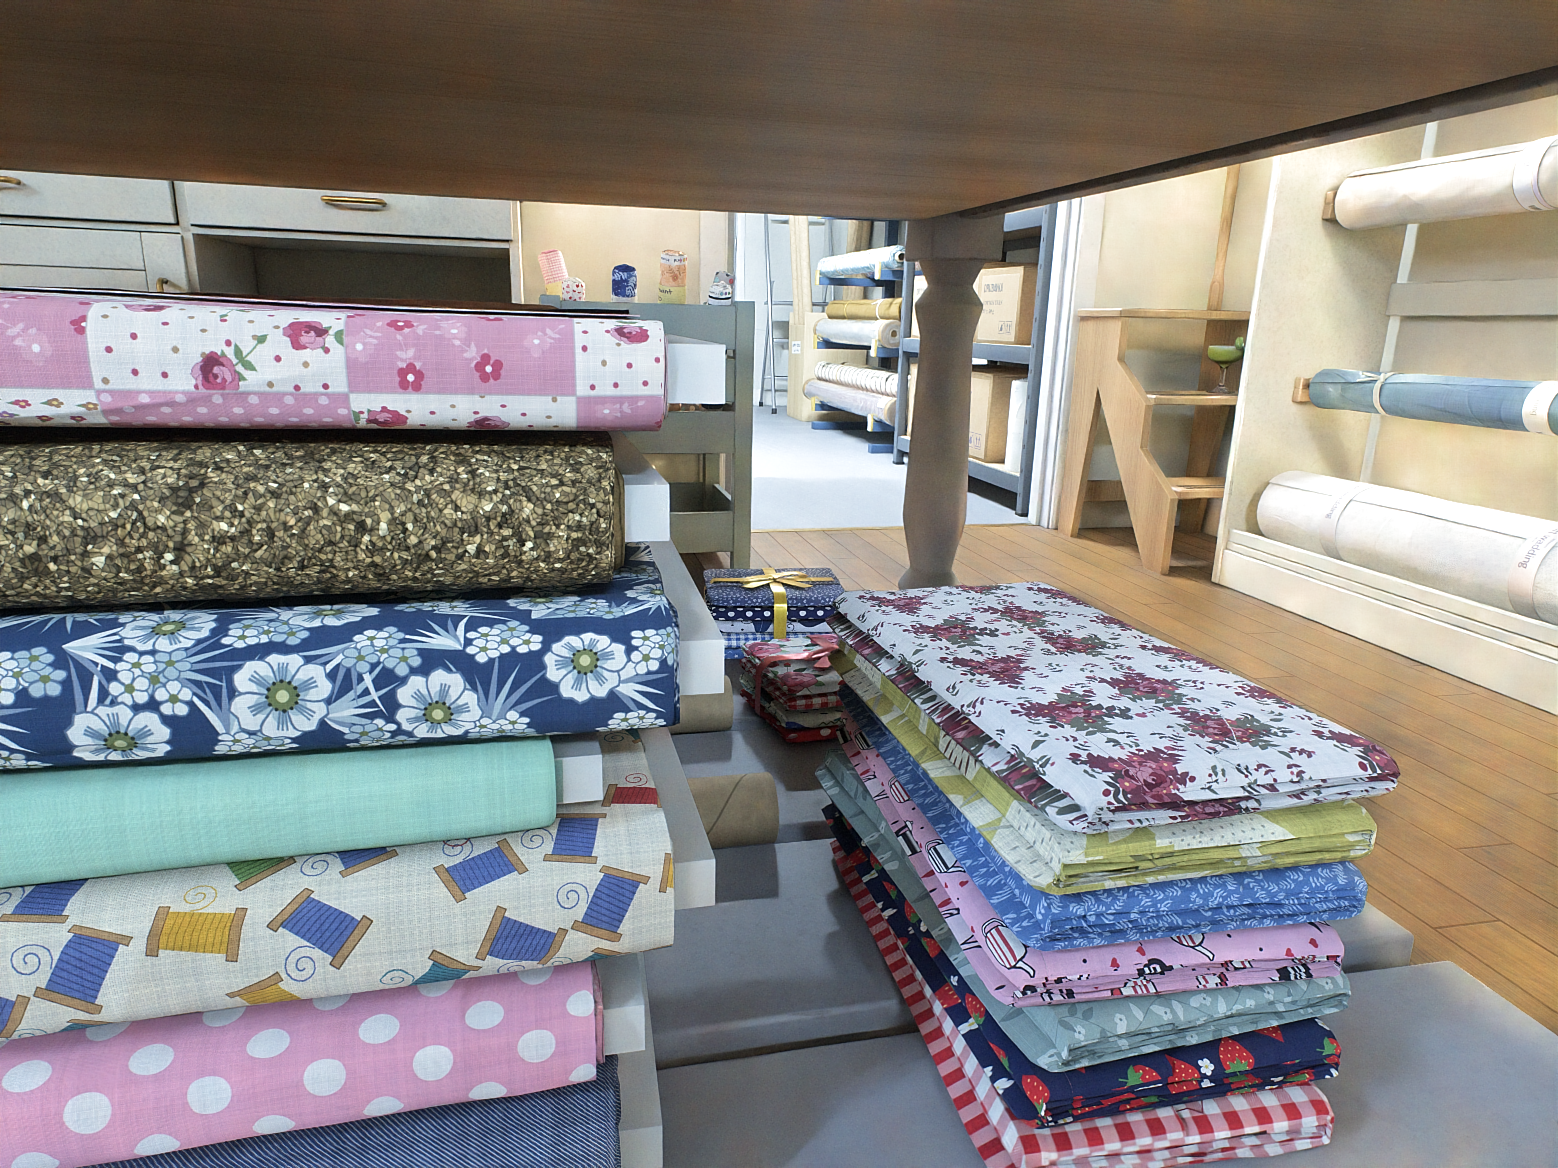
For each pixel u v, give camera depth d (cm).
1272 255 221.6
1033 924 36.9
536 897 32.3
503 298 242.0
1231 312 266.9
